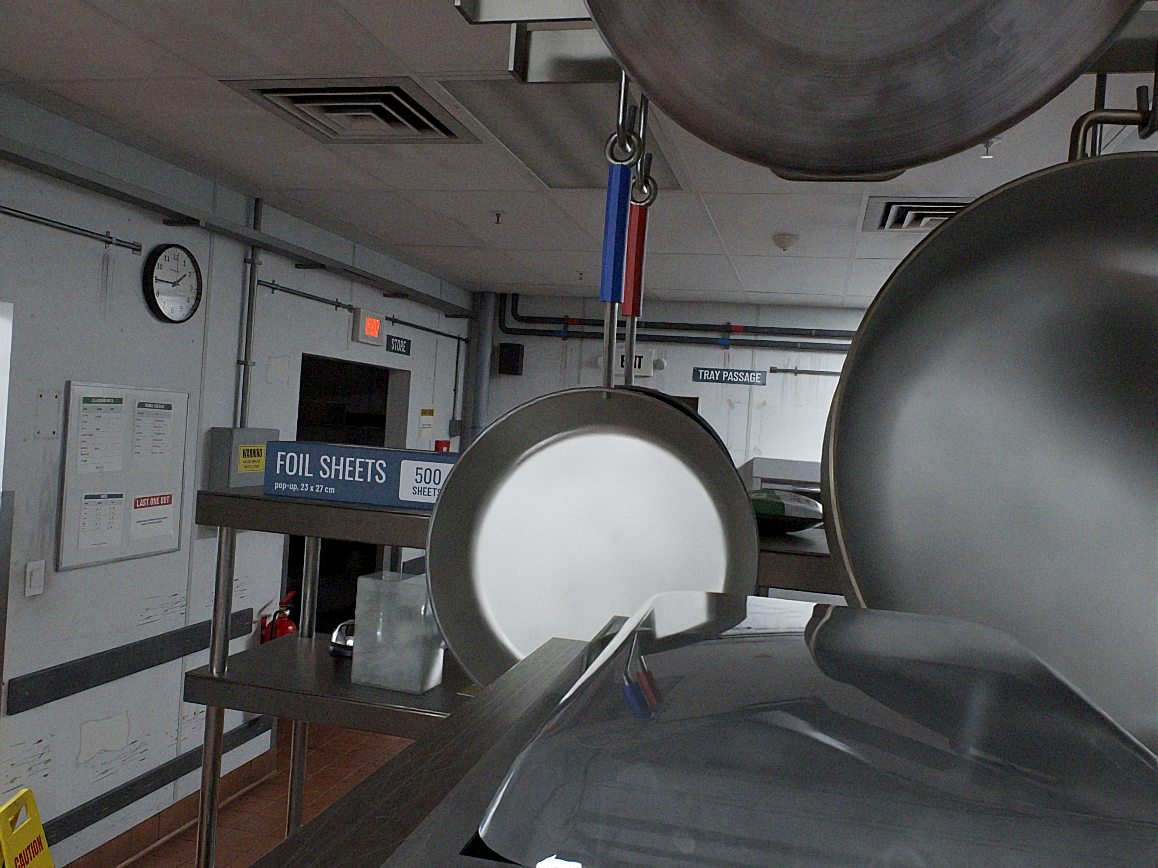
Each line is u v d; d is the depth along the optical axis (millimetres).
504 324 6759
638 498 788
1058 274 749
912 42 419
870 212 3609
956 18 411
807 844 305
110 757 3561
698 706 372
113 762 3578
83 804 3427
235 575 4257
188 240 3778
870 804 342
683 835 305
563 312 6722
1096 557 709
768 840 306
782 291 5775
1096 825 261
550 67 897
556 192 3662
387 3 2065
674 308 6529
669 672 376
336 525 1254
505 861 208
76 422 3260
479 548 810
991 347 748
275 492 1316
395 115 2790
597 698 316
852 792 351
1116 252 736
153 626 3743
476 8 772
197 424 3917
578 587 784
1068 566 709
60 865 3354
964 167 2961
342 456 1295
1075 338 745
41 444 3134
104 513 3419
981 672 355
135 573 3620
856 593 590
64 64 2608
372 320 5271
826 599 5722
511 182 3563
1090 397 735
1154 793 236
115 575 3516
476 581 804
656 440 792
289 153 3375
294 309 4570
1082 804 273
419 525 1225
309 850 279
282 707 1272
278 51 2396
